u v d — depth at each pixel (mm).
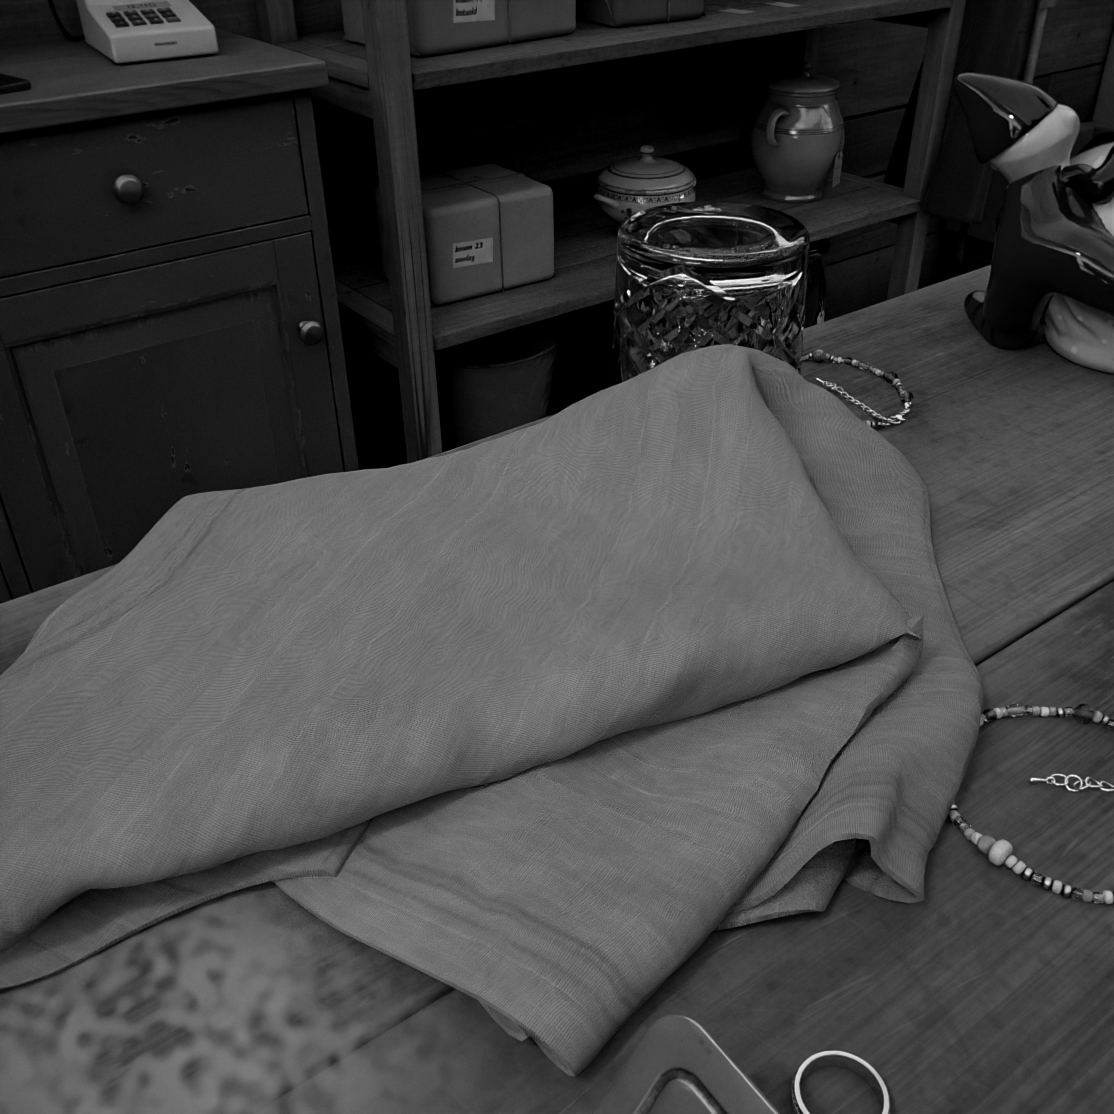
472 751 288
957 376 542
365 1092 242
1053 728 334
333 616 329
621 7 1787
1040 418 503
